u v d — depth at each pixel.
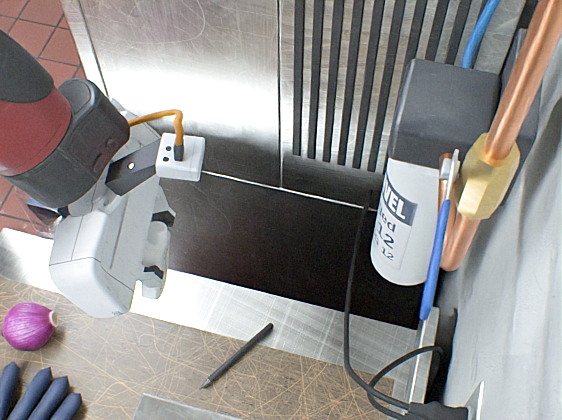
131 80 1.017
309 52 0.877
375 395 0.760
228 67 0.939
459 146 0.631
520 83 0.388
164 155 0.606
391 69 0.858
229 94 0.983
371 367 1.059
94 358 1.067
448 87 0.657
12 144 0.560
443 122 0.636
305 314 1.103
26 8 2.754
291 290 1.436
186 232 1.351
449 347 1.061
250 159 1.097
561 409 0.442
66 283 0.628
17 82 0.543
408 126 0.635
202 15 0.874
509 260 0.734
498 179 0.448
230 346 1.075
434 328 0.993
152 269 0.721
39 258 1.157
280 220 1.223
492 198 0.466
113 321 1.097
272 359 1.064
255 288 1.473
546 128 0.701
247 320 1.099
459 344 0.961
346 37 0.841
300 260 1.322
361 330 1.089
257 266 1.389
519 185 0.779
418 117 0.639
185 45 0.926
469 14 0.768
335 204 1.137
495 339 0.711
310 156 1.043
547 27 0.353
